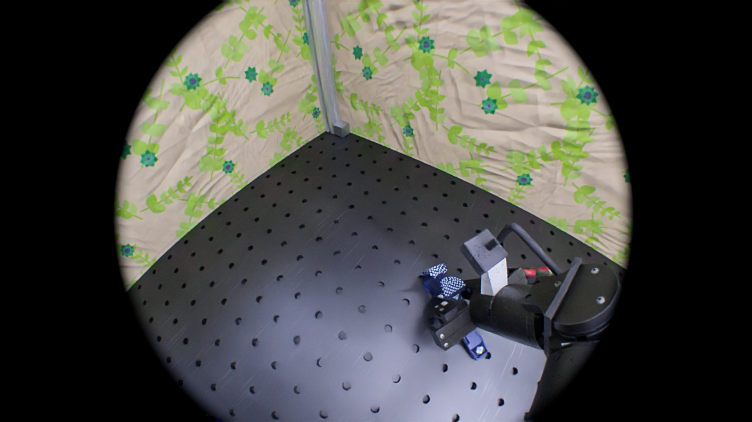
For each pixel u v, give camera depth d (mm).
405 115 490
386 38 381
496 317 182
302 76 496
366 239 414
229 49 326
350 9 372
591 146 276
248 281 362
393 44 383
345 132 632
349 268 378
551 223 421
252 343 298
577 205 355
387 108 508
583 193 332
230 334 303
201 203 435
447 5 276
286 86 475
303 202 489
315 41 440
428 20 312
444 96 400
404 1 308
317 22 403
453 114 415
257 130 474
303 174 537
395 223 436
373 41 402
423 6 298
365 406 247
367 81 486
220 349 286
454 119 421
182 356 271
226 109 387
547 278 147
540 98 290
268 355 287
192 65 288
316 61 488
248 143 471
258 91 425
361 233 423
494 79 320
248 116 437
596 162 284
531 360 266
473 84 349
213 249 404
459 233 417
